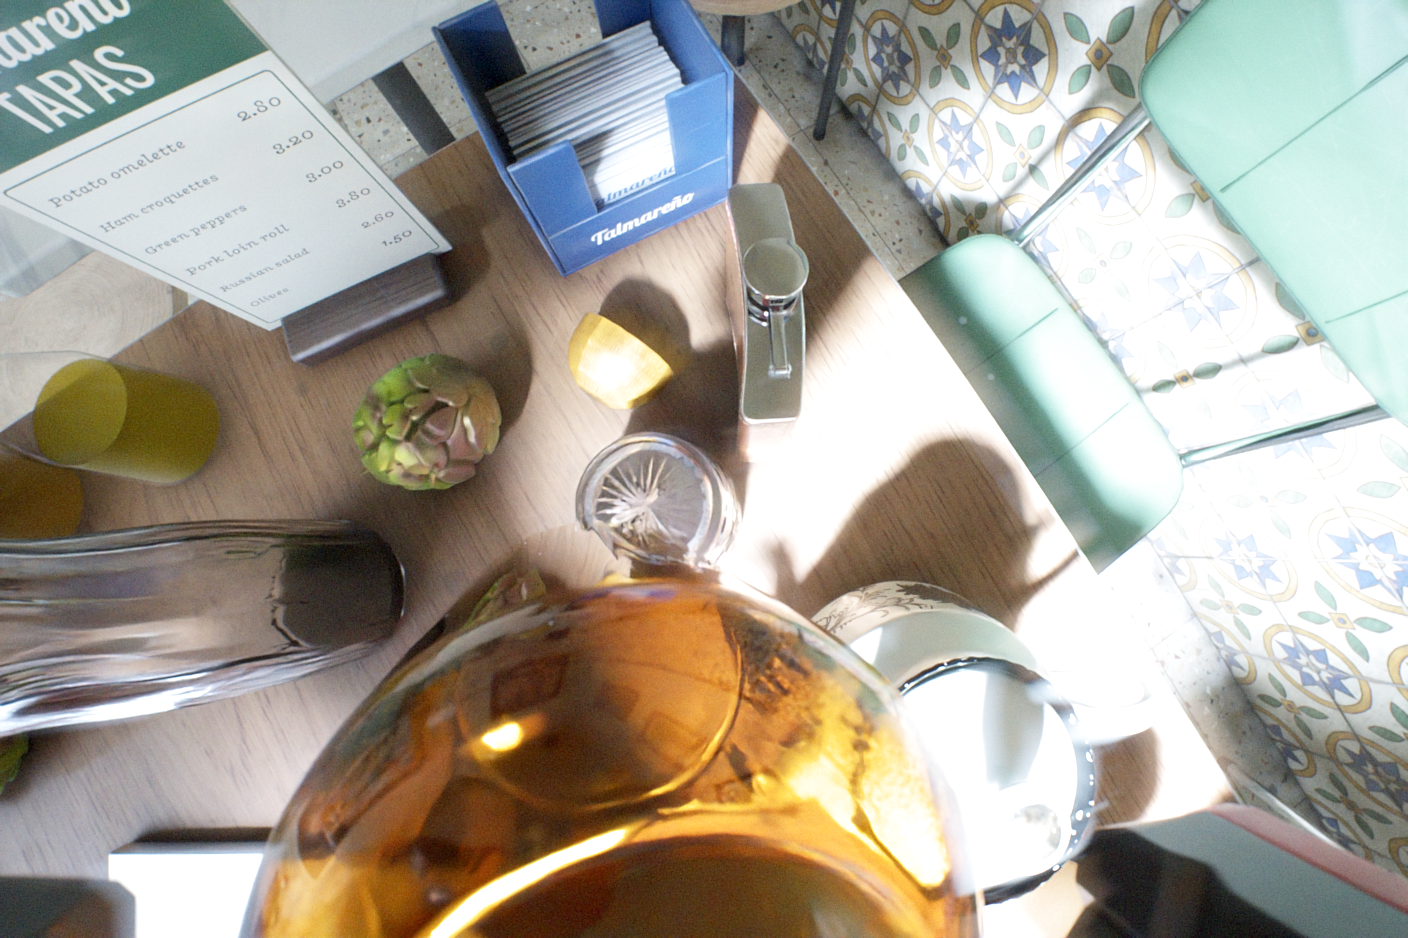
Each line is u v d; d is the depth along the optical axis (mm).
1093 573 325
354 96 1203
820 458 334
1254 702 1003
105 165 200
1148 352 835
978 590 323
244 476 333
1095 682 247
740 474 333
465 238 354
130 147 198
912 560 326
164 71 180
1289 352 637
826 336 344
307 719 313
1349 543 684
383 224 296
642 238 351
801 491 331
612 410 338
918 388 340
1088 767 187
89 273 667
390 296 330
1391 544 633
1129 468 629
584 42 1218
